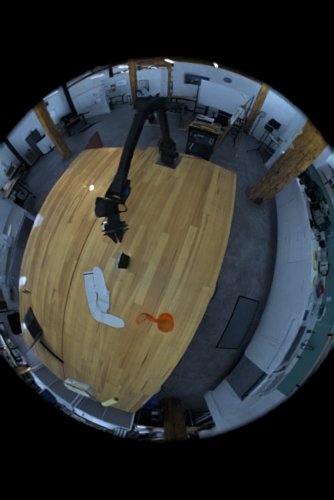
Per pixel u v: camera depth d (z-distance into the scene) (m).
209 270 0.601
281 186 1.119
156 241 0.625
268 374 0.473
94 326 0.526
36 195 1.844
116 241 0.500
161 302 0.567
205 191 0.693
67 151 1.884
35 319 0.471
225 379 1.060
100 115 2.943
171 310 0.560
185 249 0.620
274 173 1.055
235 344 1.319
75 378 0.386
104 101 2.090
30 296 0.522
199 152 1.768
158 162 0.729
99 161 0.754
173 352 0.509
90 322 0.530
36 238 0.619
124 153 0.339
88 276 0.577
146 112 0.235
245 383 0.663
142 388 0.429
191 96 1.826
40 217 0.655
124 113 2.740
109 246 0.616
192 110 2.472
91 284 0.567
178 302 0.568
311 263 0.724
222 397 0.708
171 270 0.599
